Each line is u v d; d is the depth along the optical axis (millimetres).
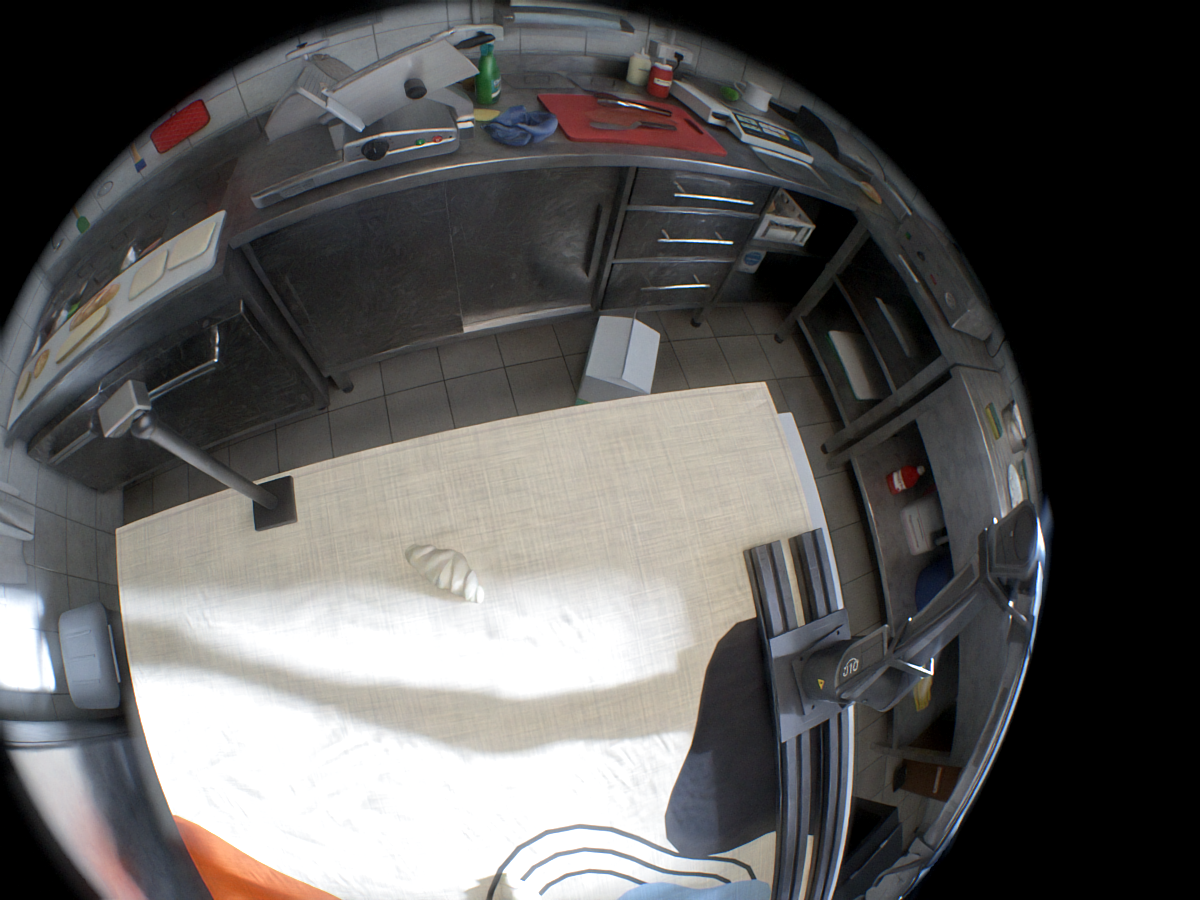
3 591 686
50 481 1043
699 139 759
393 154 683
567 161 764
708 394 629
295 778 544
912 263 745
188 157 754
